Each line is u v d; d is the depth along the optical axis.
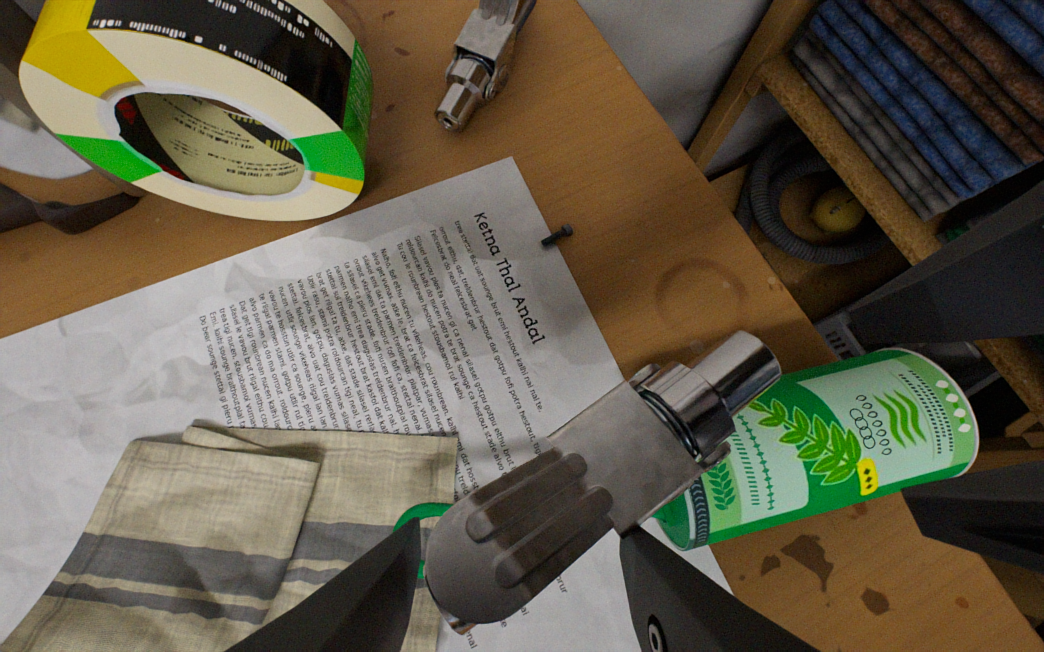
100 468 0.230
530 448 0.238
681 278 0.268
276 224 0.271
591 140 0.294
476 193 0.280
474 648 0.213
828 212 1.020
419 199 0.278
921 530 0.079
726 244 0.275
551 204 0.280
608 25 0.589
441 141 0.291
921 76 0.581
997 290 0.102
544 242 0.267
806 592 0.224
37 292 0.256
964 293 0.104
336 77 0.198
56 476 0.229
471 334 0.255
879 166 0.677
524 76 0.307
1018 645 0.220
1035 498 0.064
